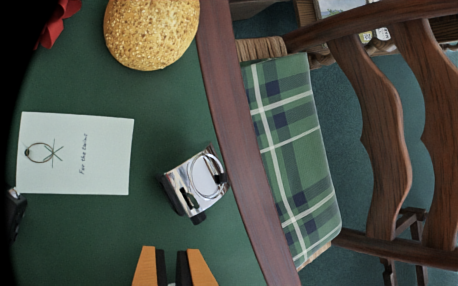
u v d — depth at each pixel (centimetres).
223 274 23.6
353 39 44.4
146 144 18.0
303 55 46.3
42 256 12.2
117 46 13.4
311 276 122.9
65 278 13.5
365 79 47.9
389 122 49.6
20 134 10.3
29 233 11.4
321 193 54.6
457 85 40.6
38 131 11.4
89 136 14.5
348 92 127.1
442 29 56.5
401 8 36.8
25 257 11.0
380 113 49.7
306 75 47.9
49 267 12.6
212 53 20.6
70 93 12.9
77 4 11.0
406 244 54.5
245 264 25.2
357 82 49.0
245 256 25.1
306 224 52.3
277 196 48.7
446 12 34.9
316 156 53.0
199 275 5.0
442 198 49.0
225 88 22.0
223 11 20.4
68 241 13.9
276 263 27.5
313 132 51.6
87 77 13.7
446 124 44.4
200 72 20.3
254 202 25.3
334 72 120.1
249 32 90.1
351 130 131.0
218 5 20.0
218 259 23.2
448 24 55.2
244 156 24.2
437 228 50.7
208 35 20.0
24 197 10.8
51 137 12.3
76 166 14.0
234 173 23.7
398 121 48.7
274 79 43.8
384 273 140.6
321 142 53.4
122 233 17.1
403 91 155.1
